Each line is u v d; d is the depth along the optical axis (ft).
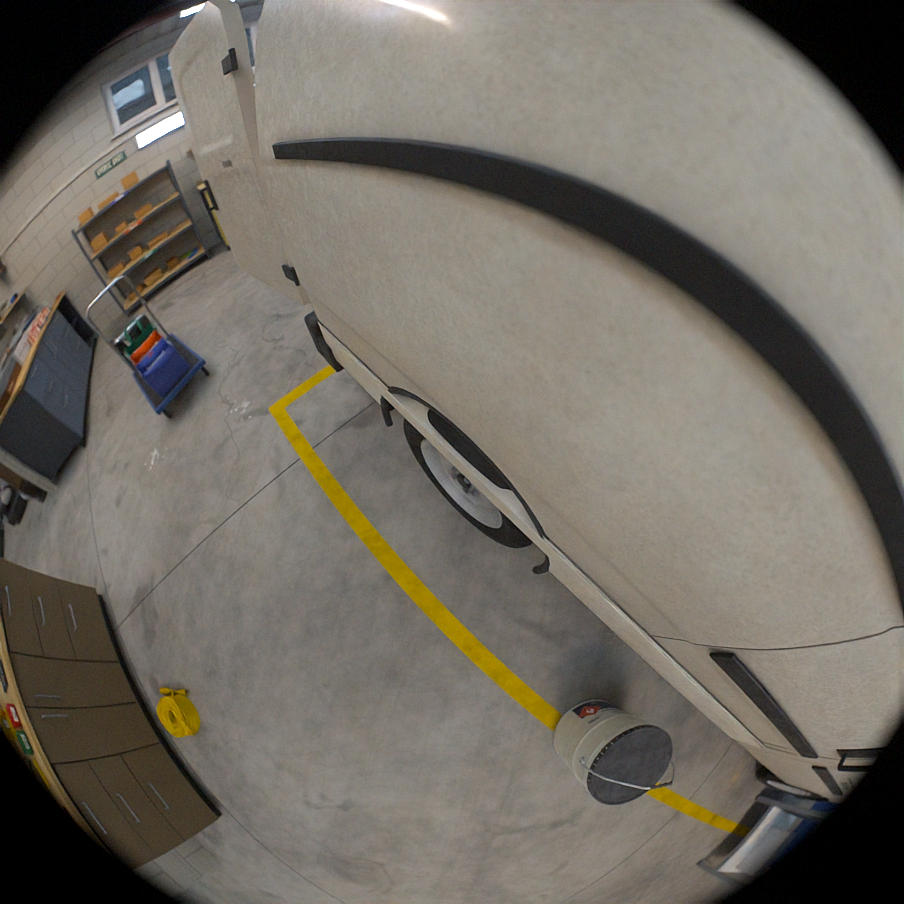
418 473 4.722
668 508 1.047
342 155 1.016
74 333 5.141
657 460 0.971
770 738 0.968
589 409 1.107
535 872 1.519
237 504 4.391
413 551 4.183
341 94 0.780
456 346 1.530
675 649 1.731
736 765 1.940
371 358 2.853
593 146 0.485
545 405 1.298
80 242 3.705
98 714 1.299
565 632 3.652
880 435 0.237
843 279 0.214
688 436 0.808
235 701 2.936
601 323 0.835
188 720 2.408
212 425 5.080
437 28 0.371
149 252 6.387
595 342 0.899
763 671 0.881
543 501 1.976
